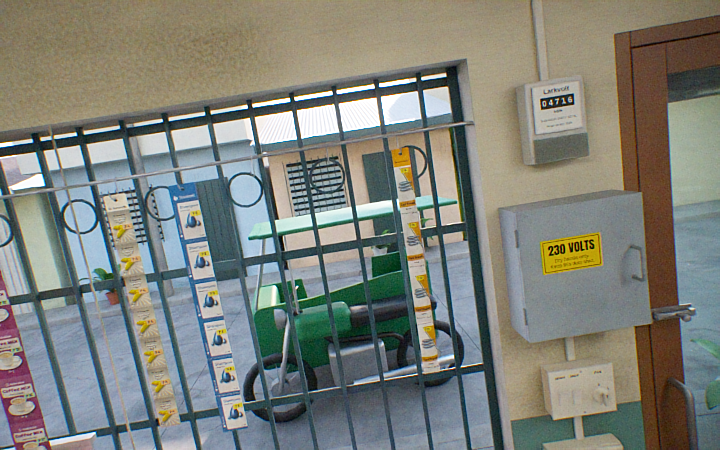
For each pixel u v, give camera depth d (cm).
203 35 90.1
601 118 95.3
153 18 89.3
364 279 106.8
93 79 90.7
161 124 101.2
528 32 92.2
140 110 91.9
